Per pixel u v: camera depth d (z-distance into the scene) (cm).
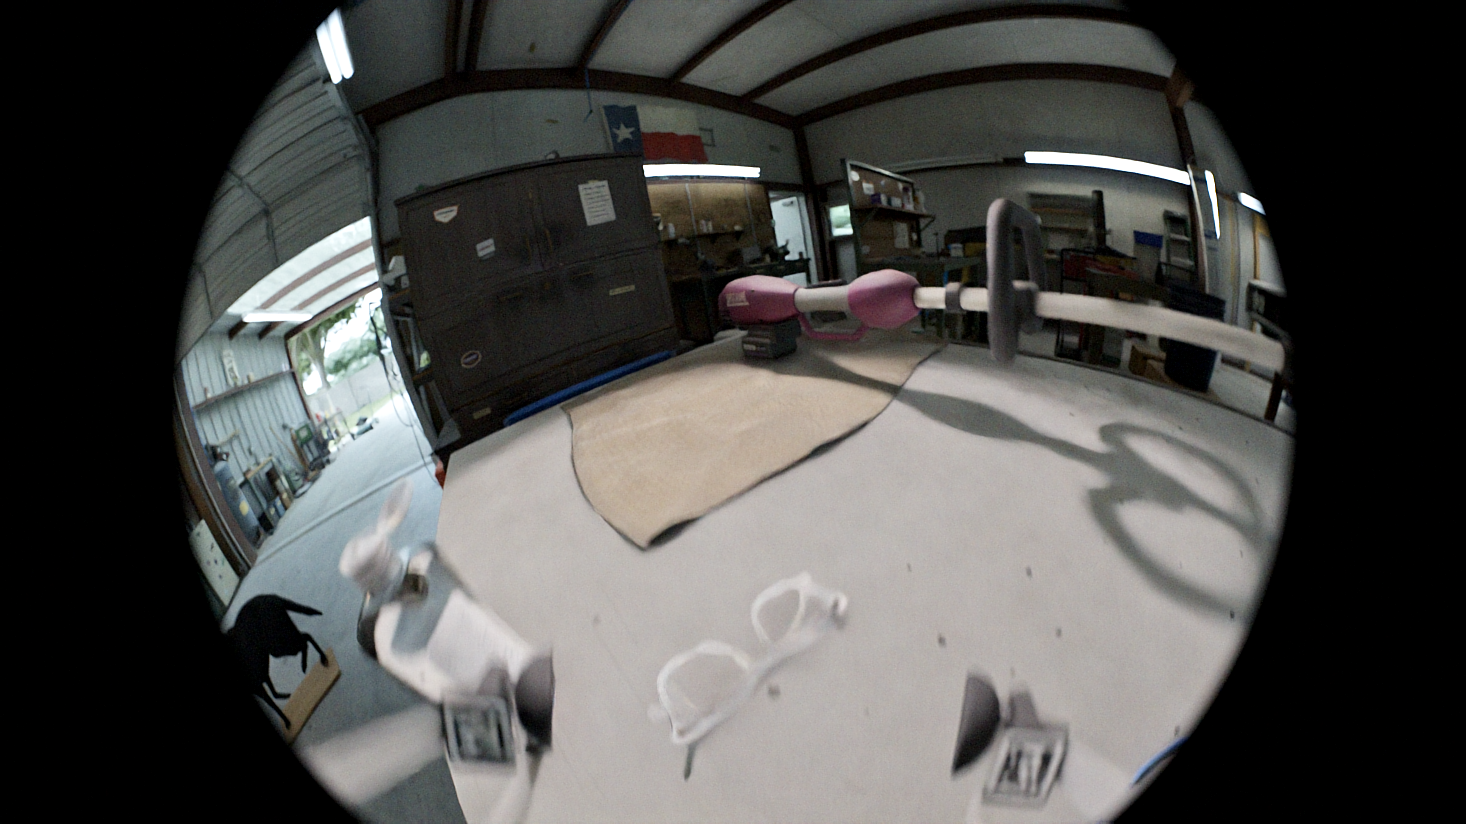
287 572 81.8
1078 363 43.2
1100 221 195.3
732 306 70.7
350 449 375.7
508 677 7.2
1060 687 8.6
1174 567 8.6
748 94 371.3
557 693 15.4
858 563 23.1
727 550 27.0
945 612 17.1
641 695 15.7
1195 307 30.2
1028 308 25.4
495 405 118.1
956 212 370.5
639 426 50.7
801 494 32.0
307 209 91.5
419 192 73.7
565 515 34.3
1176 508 12.2
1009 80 198.9
